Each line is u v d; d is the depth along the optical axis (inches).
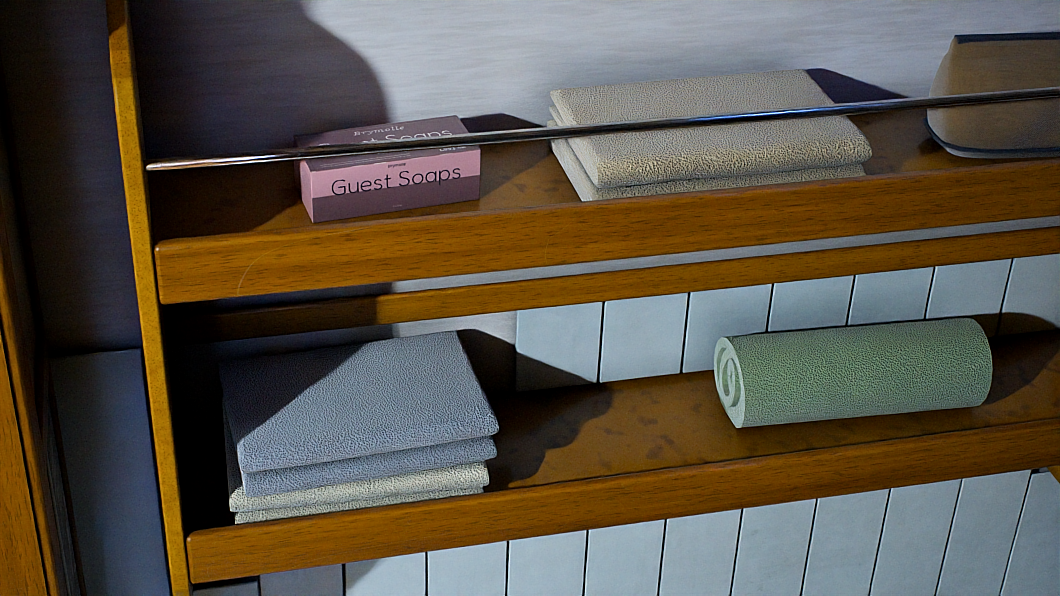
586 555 71.76
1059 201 56.17
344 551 57.05
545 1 56.69
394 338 61.84
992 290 68.25
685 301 64.67
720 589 74.20
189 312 60.10
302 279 50.56
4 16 52.40
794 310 66.26
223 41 54.65
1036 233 66.94
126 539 64.45
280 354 60.61
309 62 55.81
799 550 74.04
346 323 61.20
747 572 74.01
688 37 58.82
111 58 46.28
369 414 57.59
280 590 67.85
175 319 59.33
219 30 54.40
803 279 65.33
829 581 75.66
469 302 62.02
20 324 48.68
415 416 57.54
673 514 59.90
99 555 64.57
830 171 55.38
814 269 65.17
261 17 54.51
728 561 73.32
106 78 54.37
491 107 58.45
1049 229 67.04
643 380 66.58
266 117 56.55
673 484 59.08
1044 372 68.01
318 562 57.04
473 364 64.54
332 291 61.09
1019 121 57.67
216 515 58.55
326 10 54.93
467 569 69.75
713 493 59.81
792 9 59.22
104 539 64.19
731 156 53.81
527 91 58.45
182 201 54.29
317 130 57.29
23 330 53.52
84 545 64.12
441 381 59.45
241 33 54.65
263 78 55.73
